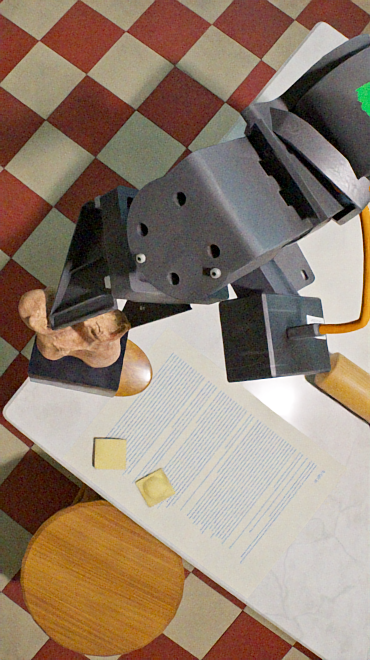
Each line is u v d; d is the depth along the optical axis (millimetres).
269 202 252
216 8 1694
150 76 1666
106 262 364
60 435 751
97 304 377
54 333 435
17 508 1528
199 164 234
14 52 1669
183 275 257
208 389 759
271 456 751
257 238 232
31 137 1640
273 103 270
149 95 1659
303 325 282
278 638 1497
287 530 740
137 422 753
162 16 1688
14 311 1586
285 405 759
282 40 1686
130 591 986
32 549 991
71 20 1683
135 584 987
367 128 238
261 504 743
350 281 778
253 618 1504
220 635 1497
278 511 743
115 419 753
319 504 744
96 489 745
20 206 1618
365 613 729
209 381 760
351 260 781
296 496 745
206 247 243
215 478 747
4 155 1633
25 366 1570
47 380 531
